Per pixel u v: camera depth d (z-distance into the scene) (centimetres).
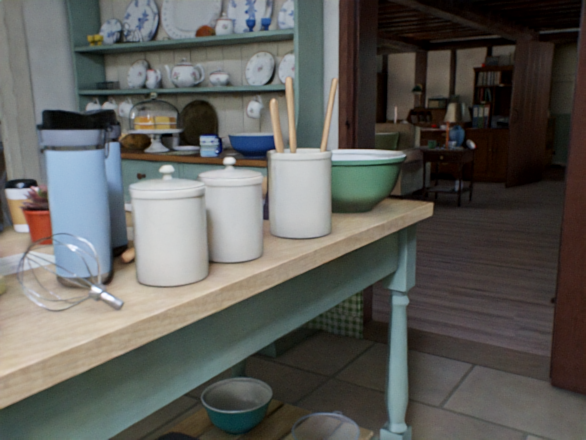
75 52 334.2
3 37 306.3
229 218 96.7
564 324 230.7
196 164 267.9
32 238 114.1
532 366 257.5
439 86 920.5
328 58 272.5
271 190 117.1
